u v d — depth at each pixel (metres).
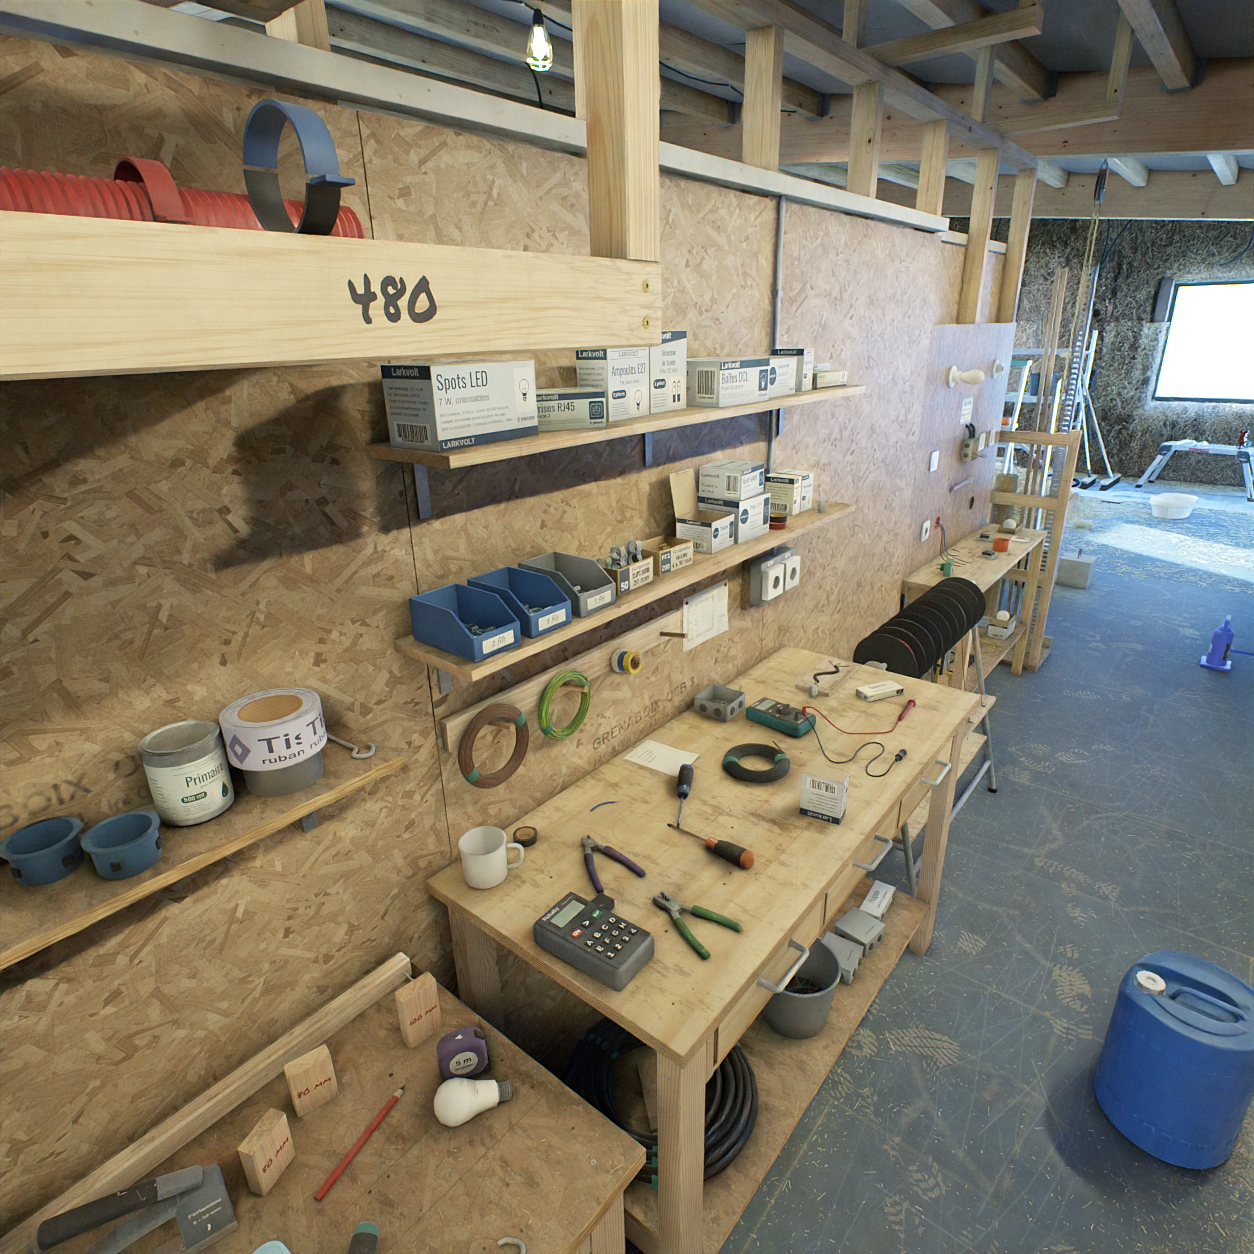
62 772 0.923
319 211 0.517
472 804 1.484
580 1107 1.112
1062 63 3.512
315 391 1.066
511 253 0.544
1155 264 8.281
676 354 1.484
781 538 1.825
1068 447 3.749
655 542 1.637
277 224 0.555
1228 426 8.243
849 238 2.190
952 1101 1.888
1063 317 8.923
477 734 1.396
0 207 0.577
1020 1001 2.160
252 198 0.548
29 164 0.782
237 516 1.020
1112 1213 1.644
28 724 0.885
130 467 0.910
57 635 0.889
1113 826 2.892
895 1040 2.051
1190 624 4.763
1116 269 8.522
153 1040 1.084
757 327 1.913
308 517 1.098
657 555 1.534
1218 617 4.863
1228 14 2.787
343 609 1.173
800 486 2.017
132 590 0.940
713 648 2.083
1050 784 3.162
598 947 1.189
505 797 1.554
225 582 1.026
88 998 1.002
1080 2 2.740
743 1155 1.581
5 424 0.812
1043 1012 2.124
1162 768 3.255
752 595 2.130
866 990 1.964
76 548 0.885
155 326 0.382
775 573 2.112
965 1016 2.117
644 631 1.775
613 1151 1.052
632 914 1.323
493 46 3.363
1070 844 2.799
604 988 1.176
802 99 4.224
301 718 0.990
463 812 1.469
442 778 1.408
